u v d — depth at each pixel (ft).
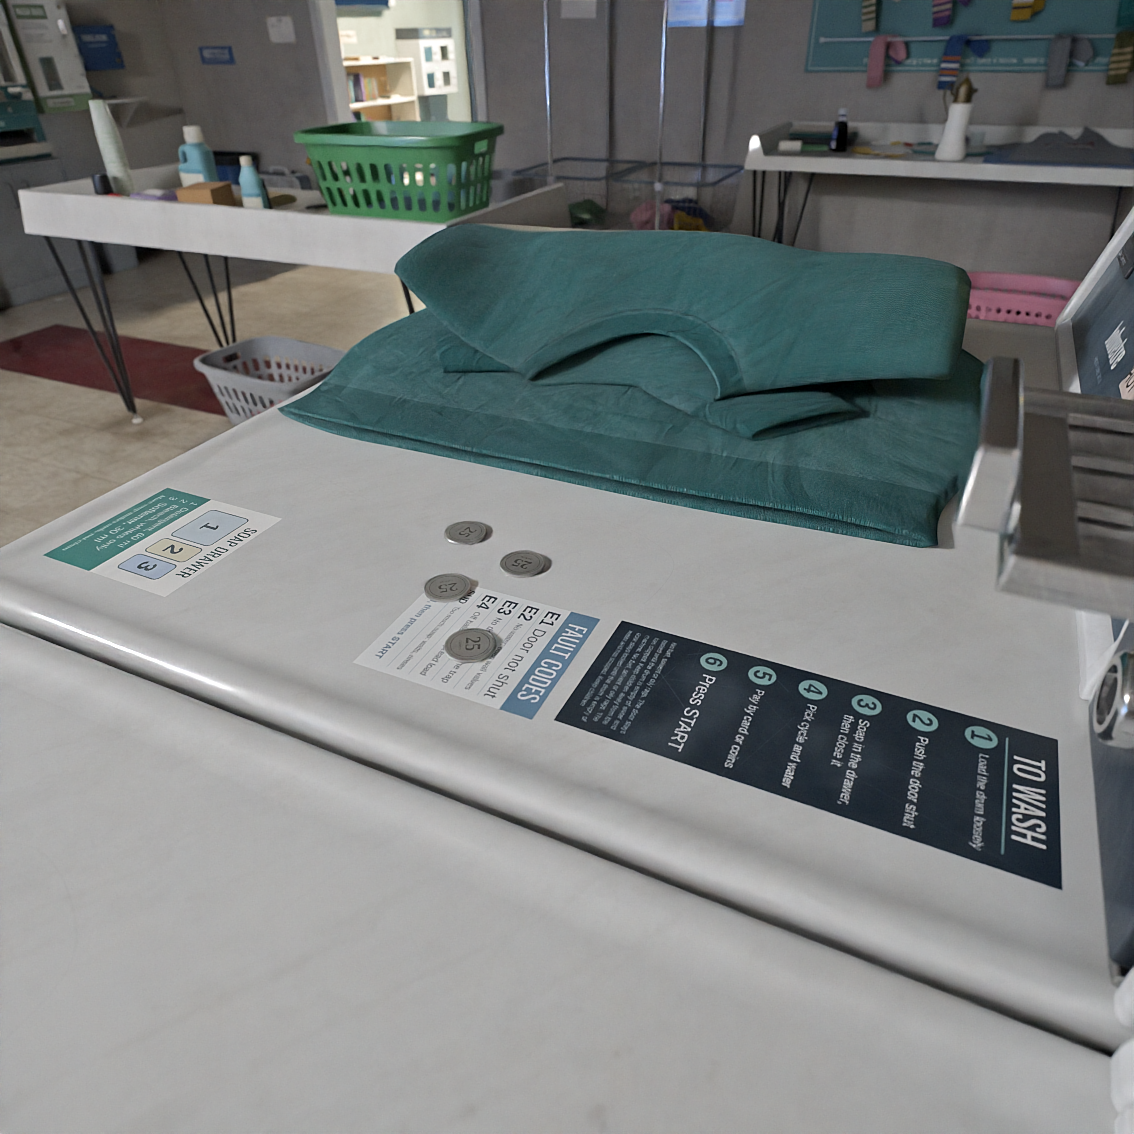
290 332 14.134
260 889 0.881
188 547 1.471
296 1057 0.736
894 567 1.375
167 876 0.897
